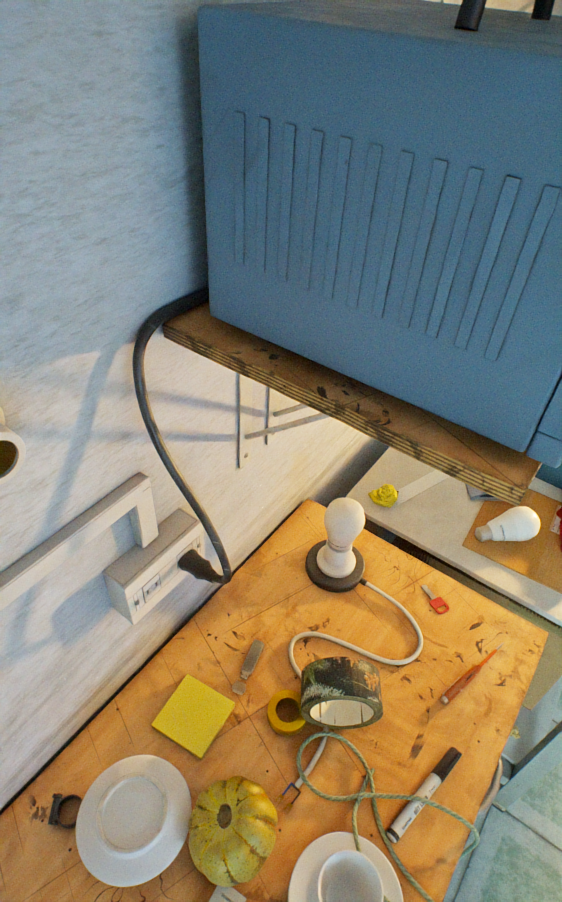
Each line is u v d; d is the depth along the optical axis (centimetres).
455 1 65.8
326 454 99.0
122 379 47.8
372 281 35.8
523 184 27.7
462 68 26.6
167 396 54.0
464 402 36.6
